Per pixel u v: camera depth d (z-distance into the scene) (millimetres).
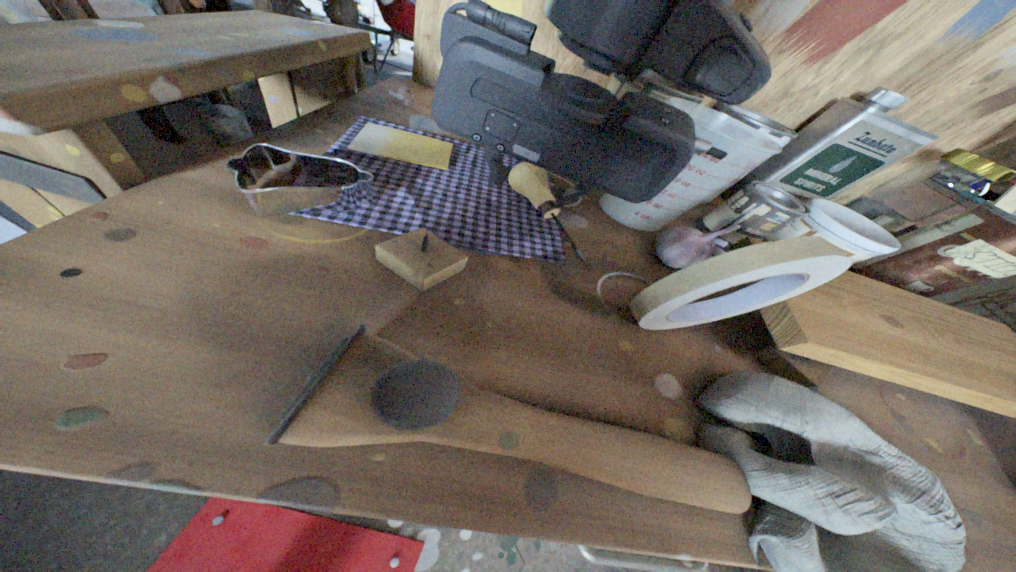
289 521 652
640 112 191
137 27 211
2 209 695
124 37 191
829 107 396
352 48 300
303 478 118
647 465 136
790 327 199
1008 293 1288
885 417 241
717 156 215
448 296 197
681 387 202
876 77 362
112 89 148
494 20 176
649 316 190
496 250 238
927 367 205
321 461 123
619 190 249
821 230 343
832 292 241
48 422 109
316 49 258
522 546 746
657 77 367
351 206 218
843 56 350
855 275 279
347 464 125
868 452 163
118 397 119
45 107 130
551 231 277
